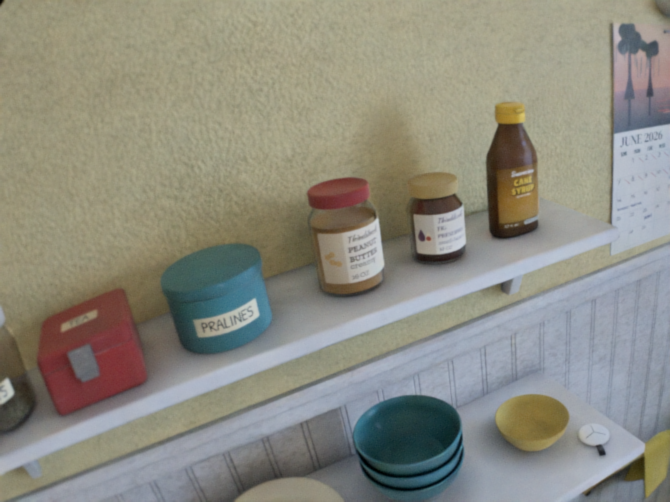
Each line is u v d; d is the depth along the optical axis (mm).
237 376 557
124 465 664
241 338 577
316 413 836
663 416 1469
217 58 577
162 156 585
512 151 734
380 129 740
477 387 1024
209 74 580
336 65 669
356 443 770
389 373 886
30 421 456
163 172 593
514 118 718
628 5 893
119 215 576
